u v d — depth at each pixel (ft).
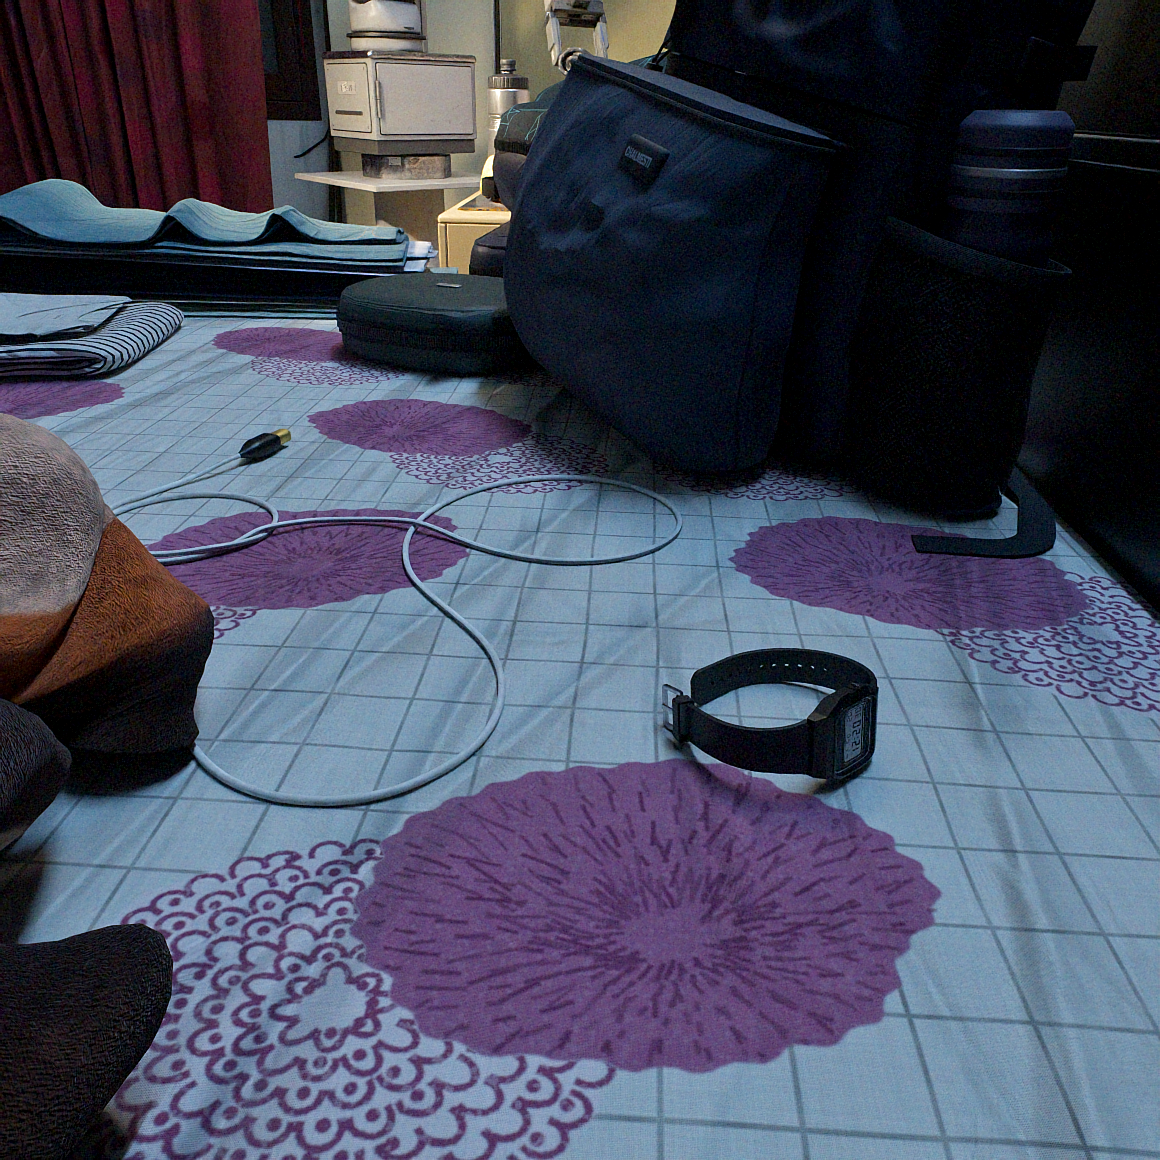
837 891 0.961
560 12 5.365
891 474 1.964
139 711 1.061
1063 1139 0.734
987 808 1.080
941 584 1.577
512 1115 0.743
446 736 1.180
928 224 1.755
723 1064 0.786
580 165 2.006
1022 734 1.208
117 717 1.056
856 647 1.390
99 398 2.435
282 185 8.957
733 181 1.643
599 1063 0.784
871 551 1.690
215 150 8.458
